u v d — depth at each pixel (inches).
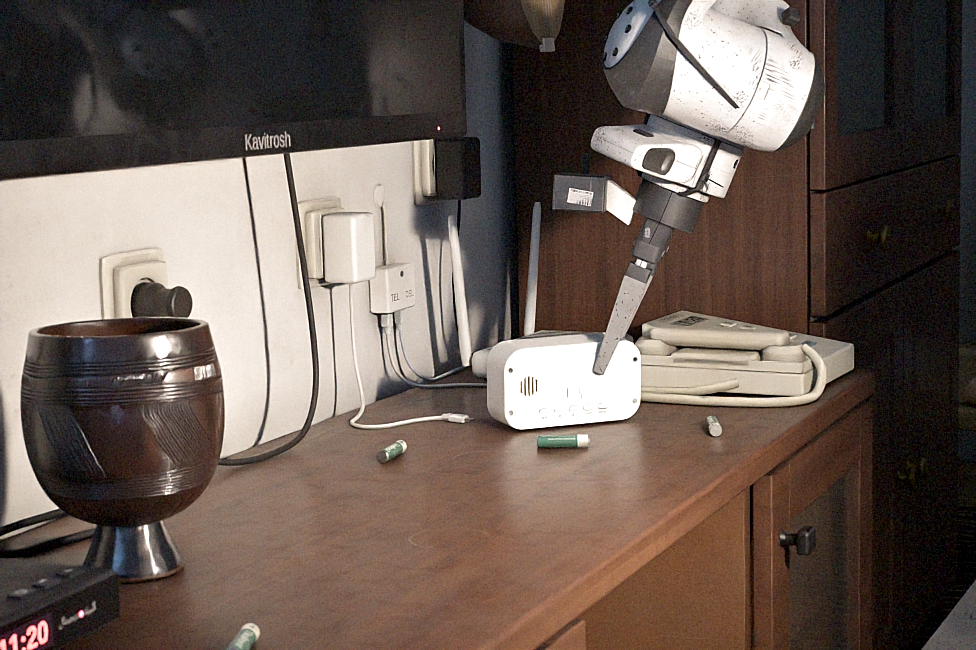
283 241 64.06
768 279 76.10
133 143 48.68
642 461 56.68
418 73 63.90
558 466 56.30
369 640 39.35
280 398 64.24
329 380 67.41
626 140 59.79
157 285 55.42
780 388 66.57
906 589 92.69
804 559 73.92
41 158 45.19
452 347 76.97
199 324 45.32
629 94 56.74
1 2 43.59
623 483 53.72
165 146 50.04
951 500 103.65
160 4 49.57
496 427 62.82
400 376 70.64
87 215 53.78
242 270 61.67
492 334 80.69
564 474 55.15
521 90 79.70
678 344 68.99
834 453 66.84
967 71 139.09
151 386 42.69
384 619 40.85
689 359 68.12
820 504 73.31
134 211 55.91
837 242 76.73
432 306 75.09
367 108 60.56
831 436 66.33
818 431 64.53
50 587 39.09
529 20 71.46
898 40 86.47
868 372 72.05
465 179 73.02
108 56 47.52
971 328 141.68
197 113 51.39
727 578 59.80
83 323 46.26
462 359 72.51
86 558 45.03
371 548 47.07
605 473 55.13
